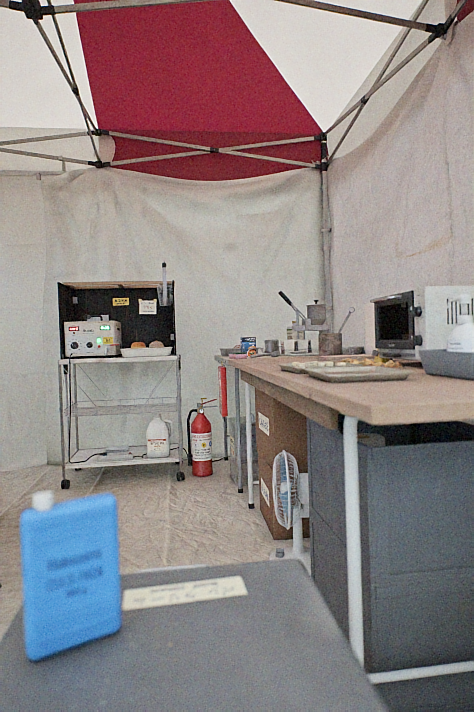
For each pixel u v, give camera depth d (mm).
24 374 3230
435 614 991
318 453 1308
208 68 2866
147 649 563
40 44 2649
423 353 1121
